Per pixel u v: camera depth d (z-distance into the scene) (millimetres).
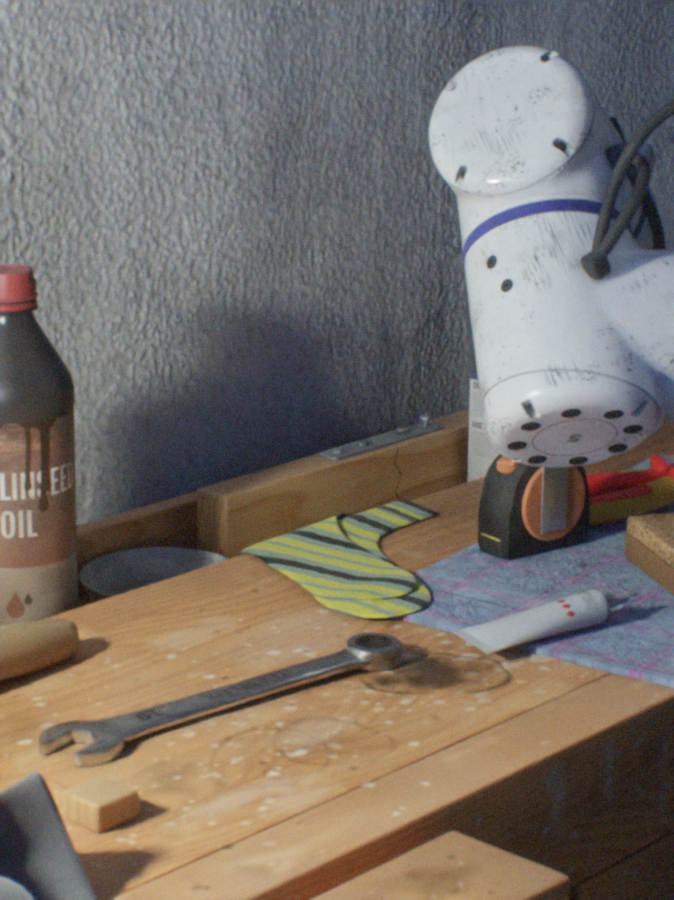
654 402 1242
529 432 1246
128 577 1520
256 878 1011
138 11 1508
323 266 1693
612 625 1320
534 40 1831
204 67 1562
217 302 1616
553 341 1228
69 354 1524
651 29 1950
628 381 1225
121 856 1031
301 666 1239
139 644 1294
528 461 1281
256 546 1456
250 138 1606
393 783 1112
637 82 1946
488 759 1142
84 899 977
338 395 1733
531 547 1438
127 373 1564
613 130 1318
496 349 1248
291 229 1660
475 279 1280
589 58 1886
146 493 1604
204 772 1122
